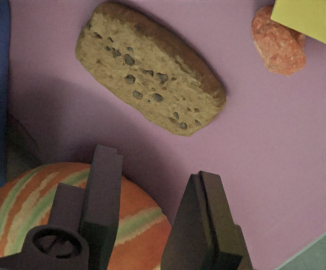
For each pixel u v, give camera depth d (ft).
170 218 1.128
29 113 1.097
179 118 0.869
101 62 0.862
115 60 0.843
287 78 0.789
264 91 0.822
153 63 0.817
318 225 0.961
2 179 1.249
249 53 0.789
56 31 0.918
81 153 1.110
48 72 0.994
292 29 0.686
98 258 0.350
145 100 0.872
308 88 0.785
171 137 0.971
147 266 0.902
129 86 0.870
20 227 0.887
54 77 0.996
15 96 1.080
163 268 0.478
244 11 0.747
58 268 0.299
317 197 0.918
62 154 1.140
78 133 1.072
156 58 0.809
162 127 0.902
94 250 0.347
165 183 1.061
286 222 0.991
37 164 1.204
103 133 1.041
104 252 0.353
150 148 1.013
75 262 0.309
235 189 0.990
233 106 0.867
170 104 0.856
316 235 0.984
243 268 0.389
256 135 0.886
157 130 0.974
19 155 1.209
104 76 0.879
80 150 1.105
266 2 0.723
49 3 0.883
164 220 0.989
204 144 0.949
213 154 0.955
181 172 1.021
